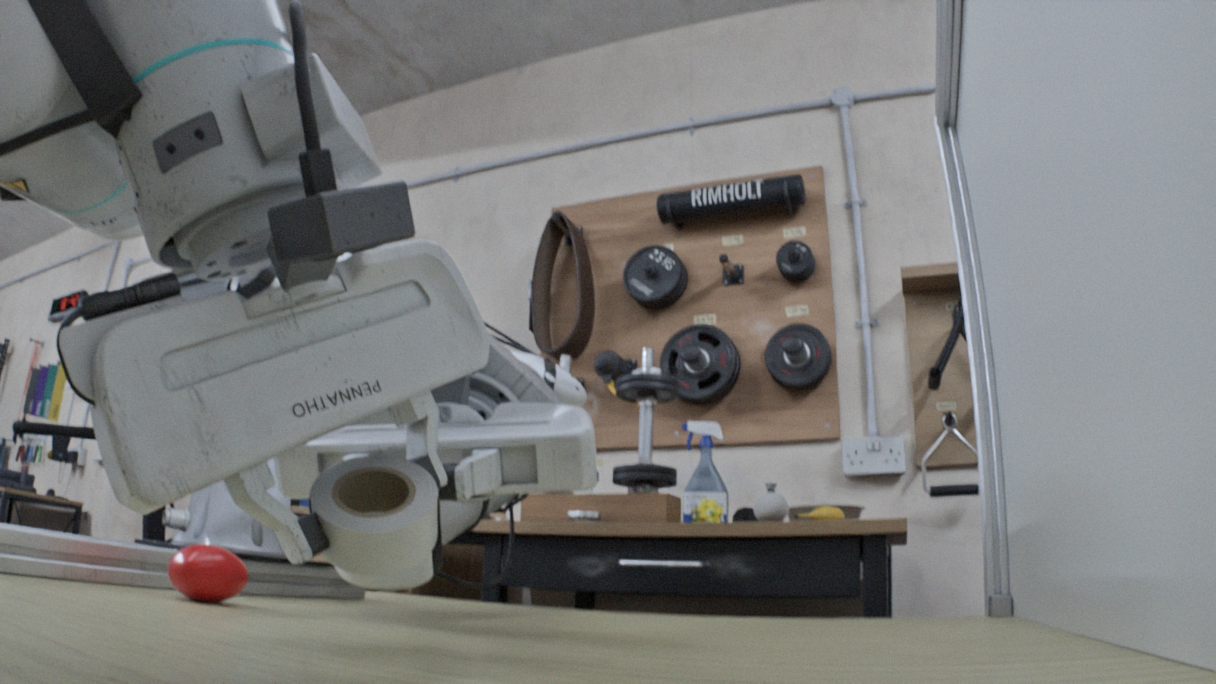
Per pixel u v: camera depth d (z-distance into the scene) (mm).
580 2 2162
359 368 319
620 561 1240
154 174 265
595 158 2225
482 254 2286
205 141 265
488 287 2237
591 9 2193
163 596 553
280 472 411
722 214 1907
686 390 1789
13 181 287
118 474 235
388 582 605
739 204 1868
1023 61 555
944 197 1761
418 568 621
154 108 262
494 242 2281
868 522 1109
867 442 1628
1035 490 682
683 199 1919
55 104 260
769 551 1181
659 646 538
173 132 263
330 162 260
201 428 257
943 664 394
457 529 693
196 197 264
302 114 250
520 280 2197
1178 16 252
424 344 351
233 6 278
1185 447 304
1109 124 372
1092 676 296
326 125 273
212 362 270
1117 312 402
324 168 258
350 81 2549
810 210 1878
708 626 780
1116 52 338
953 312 1564
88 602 409
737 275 1891
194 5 266
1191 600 290
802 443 1731
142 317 250
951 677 339
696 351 1740
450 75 2529
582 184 2214
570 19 2241
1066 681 291
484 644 489
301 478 411
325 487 309
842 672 381
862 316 1742
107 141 318
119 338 241
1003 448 876
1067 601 542
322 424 298
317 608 667
